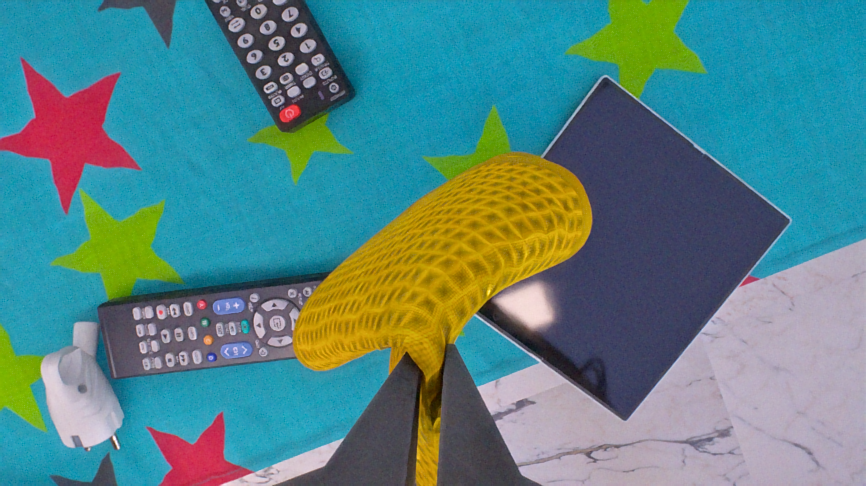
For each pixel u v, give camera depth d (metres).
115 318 0.388
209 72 0.387
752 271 0.396
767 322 0.402
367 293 0.215
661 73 0.381
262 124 0.389
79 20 0.383
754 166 0.387
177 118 0.391
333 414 0.416
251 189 0.396
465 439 0.139
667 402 0.411
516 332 0.399
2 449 0.425
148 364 0.391
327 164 0.393
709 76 0.380
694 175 0.384
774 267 0.396
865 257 0.395
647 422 0.413
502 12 0.377
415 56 0.381
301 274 0.403
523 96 0.384
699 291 0.394
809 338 0.403
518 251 0.201
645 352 0.400
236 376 0.413
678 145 0.381
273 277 0.404
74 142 0.392
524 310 0.397
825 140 0.384
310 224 0.398
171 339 0.391
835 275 0.397
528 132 0.387
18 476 0.427
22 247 0.397
